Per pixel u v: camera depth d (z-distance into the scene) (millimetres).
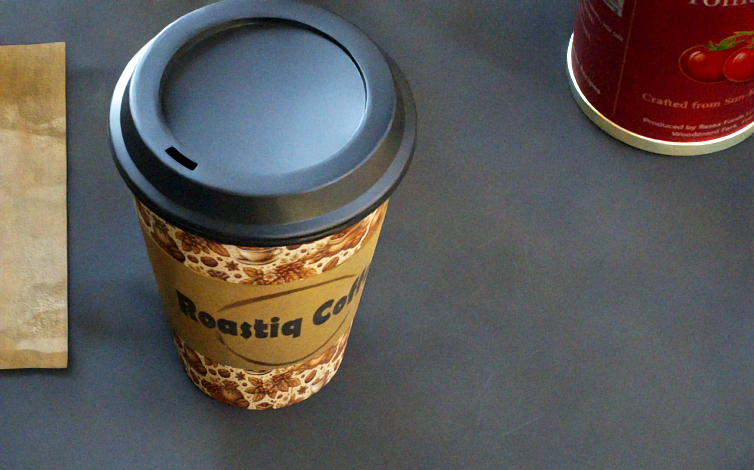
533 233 723
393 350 692
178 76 607
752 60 716
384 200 596
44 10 773
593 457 672
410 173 736
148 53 607
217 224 583
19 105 745
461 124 750
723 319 705
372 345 693
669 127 736
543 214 728
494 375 688
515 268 714
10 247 708
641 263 718
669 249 722
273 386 663
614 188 736
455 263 714
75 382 680
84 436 668
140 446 667
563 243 721
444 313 702
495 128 750
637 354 696
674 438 677
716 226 728
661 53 710
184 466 663
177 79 607
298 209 582
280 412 676
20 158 731
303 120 598
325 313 635
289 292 613
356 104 602
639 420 680
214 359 652
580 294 709
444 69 765
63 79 752
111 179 729
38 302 696
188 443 668
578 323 702
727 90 723
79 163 732
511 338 697
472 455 670
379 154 592
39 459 662
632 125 741
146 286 703
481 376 688
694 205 733
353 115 599
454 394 683
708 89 720
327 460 667
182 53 611
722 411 684
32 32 767
